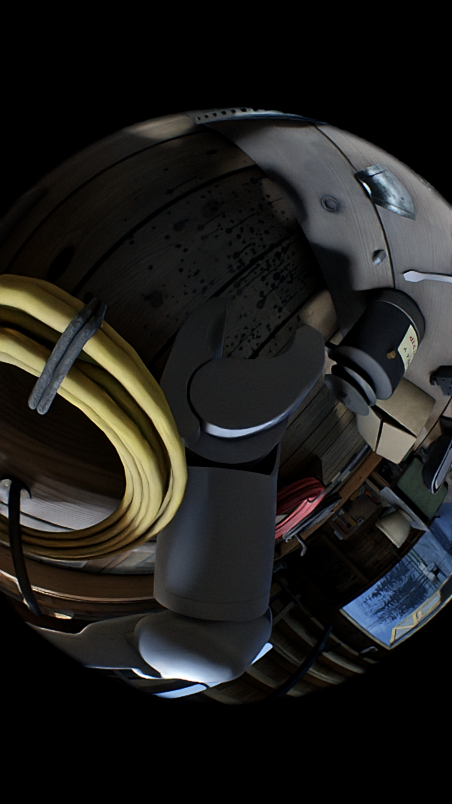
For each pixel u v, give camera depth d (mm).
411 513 430
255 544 81
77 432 172
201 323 127
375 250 185
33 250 105
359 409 249
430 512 383
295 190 175
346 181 99
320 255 289
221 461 99
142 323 260
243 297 315
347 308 363
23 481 59
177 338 117
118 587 573
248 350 380
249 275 297
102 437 204
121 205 143
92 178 78
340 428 864
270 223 252
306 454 794
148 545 143
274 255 293
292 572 3880
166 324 279
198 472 93
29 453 63
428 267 123
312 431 709
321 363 123
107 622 60
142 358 288
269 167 145
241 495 89
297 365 117
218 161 140
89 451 169
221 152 124
